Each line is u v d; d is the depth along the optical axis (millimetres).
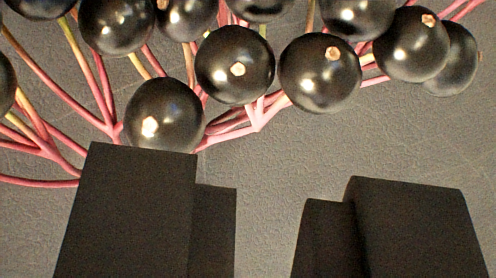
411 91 174
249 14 107
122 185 56
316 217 58
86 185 55
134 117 100
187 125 100
